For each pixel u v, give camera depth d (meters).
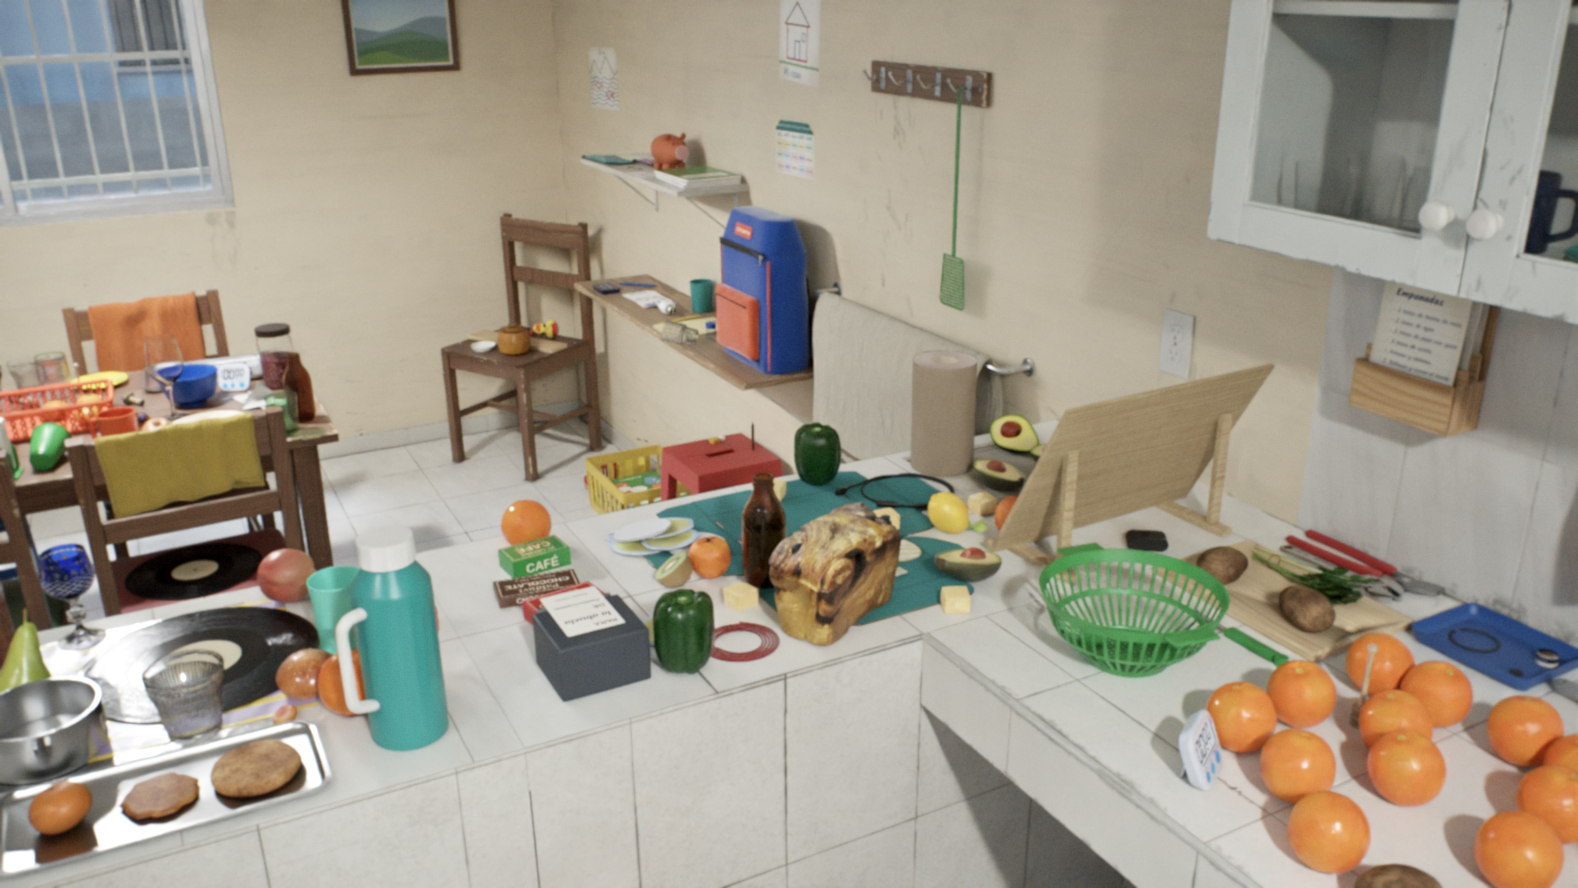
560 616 1.610
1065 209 2.399
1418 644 1.674
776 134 3.372
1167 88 2.116
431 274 4.881
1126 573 1.880
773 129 3.384
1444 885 1.231
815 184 3.234
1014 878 1.975
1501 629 1.699
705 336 3.629
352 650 1.527
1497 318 1.666
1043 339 2.527
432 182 4.774
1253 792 1.376
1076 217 2.375
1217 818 1.334
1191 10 2.040
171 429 2.575
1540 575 1.678
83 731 1.425
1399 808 1.346
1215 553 1.802
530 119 4.877
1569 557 1.638
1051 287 2.476
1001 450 2.363
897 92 2.803
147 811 1.341
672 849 1.624
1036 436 2.340
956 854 1.891
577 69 4.659
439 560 1.940
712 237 3.856
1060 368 2.496
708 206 3.842
